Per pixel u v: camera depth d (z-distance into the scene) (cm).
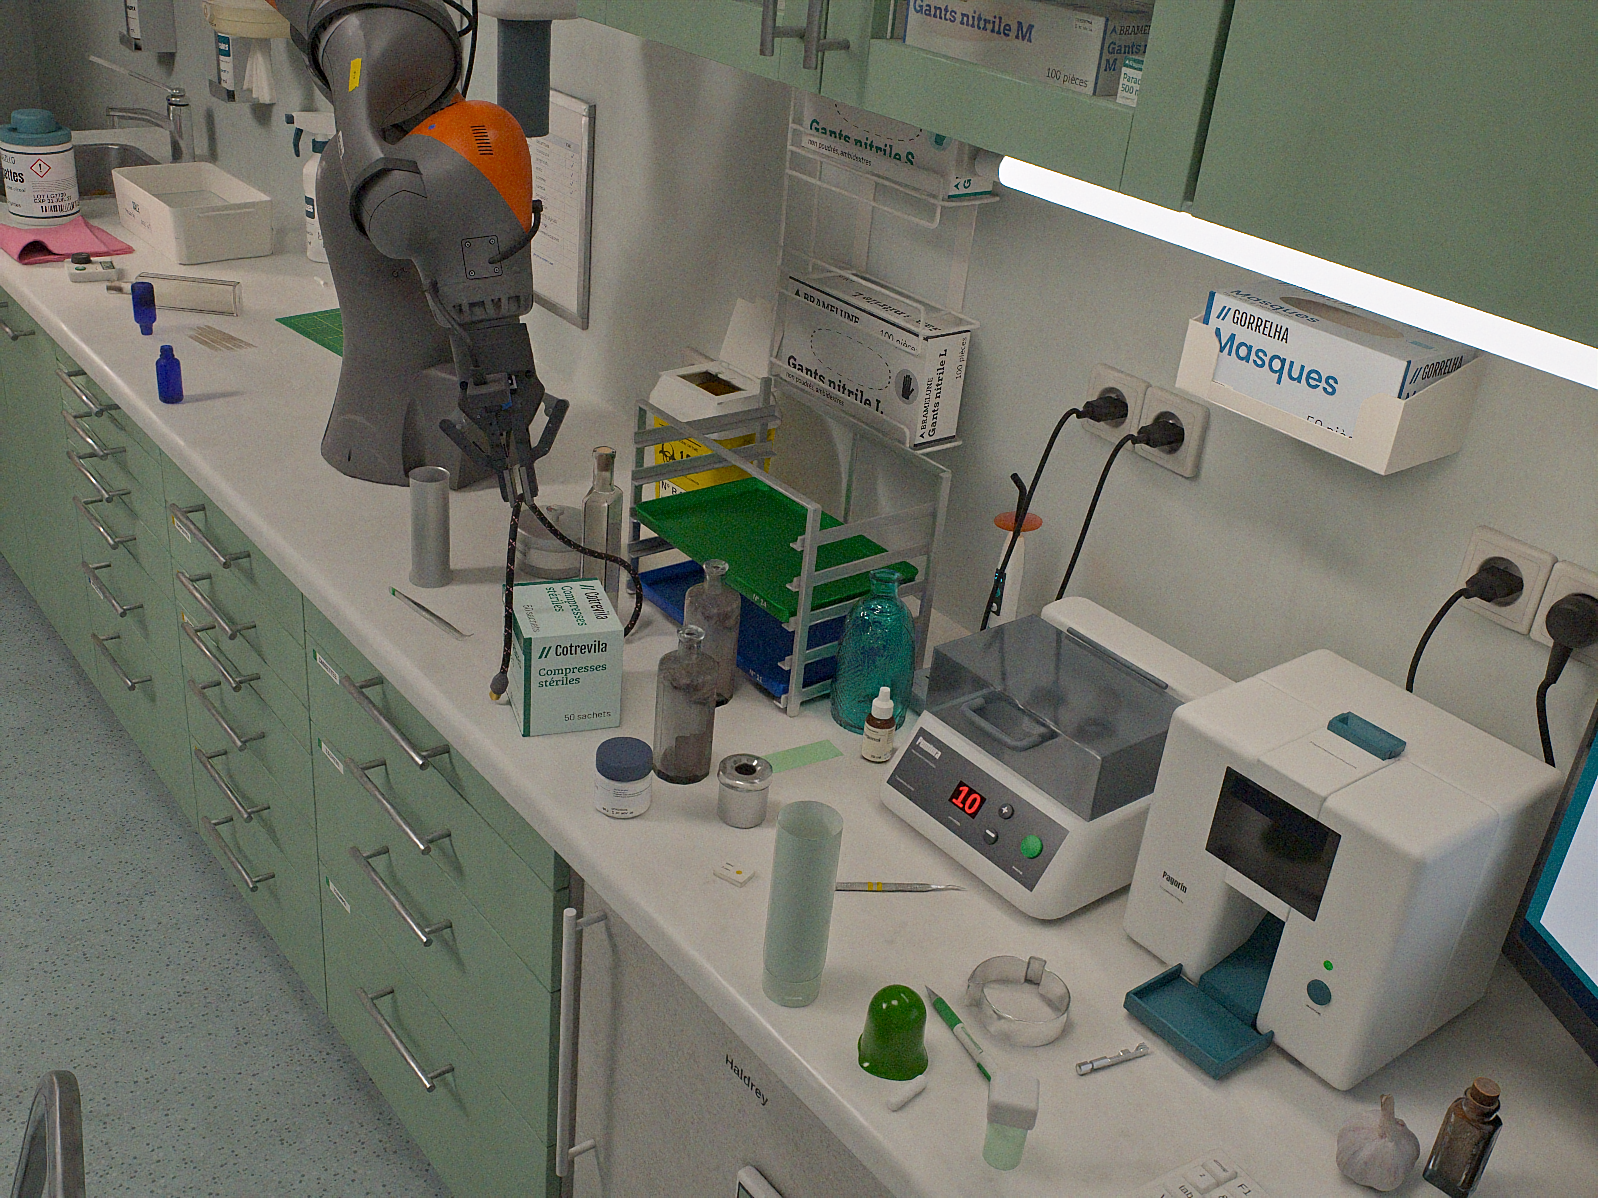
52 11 408.5
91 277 262.3
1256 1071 123.3
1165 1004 127.4
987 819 140.0
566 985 150.5
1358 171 95.5
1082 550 165.8
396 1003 199.6
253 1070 230.2
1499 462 127.5
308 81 292.9
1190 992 128.9
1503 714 132.2
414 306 198.8
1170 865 128.9
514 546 151.9
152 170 292.4
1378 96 93.5
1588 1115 122.3
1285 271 112.2
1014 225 163.0
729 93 195.1
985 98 117.9
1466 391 126.2
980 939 134.3
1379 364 122.2
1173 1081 121.5
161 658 251.7
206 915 258.7
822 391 182.2
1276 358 129.4
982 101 118.2
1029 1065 121.6
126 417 236.1
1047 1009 127.4
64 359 257.2
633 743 145.4
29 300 254.6
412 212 142.9
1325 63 95.6
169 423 214.3
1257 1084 122.0
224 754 234.1
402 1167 217.2
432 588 180.1
